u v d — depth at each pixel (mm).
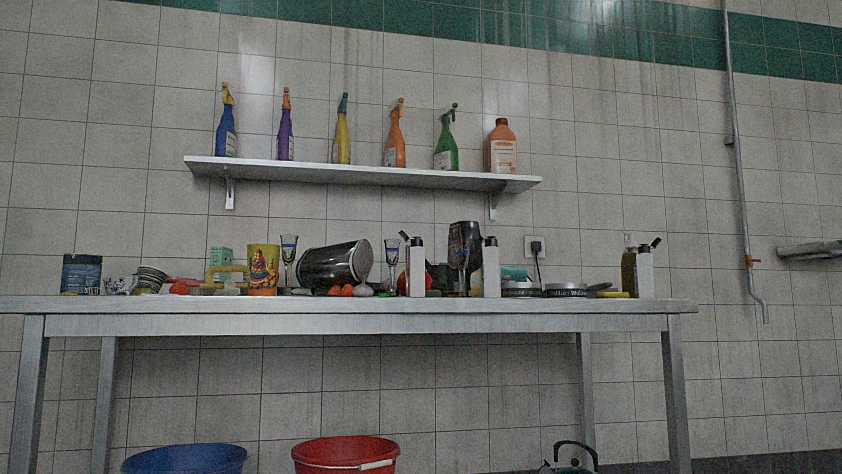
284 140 1781
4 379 1640
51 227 1732
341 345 1878
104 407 1596
